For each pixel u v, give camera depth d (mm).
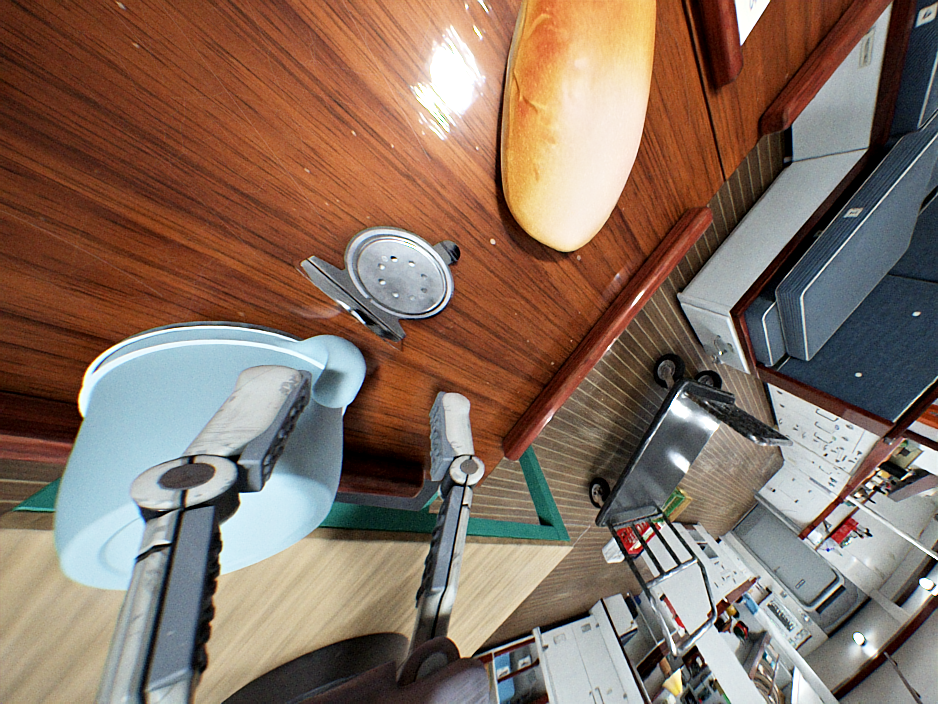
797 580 4766
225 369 113
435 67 133
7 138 94
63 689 209
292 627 292
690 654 4030
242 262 134
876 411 974
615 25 122
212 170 117
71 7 89
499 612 533
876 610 3630
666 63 182
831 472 3014
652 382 1533
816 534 3910
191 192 117
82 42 92
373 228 148
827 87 890
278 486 100
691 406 1348
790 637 4349
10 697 194
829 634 4208
